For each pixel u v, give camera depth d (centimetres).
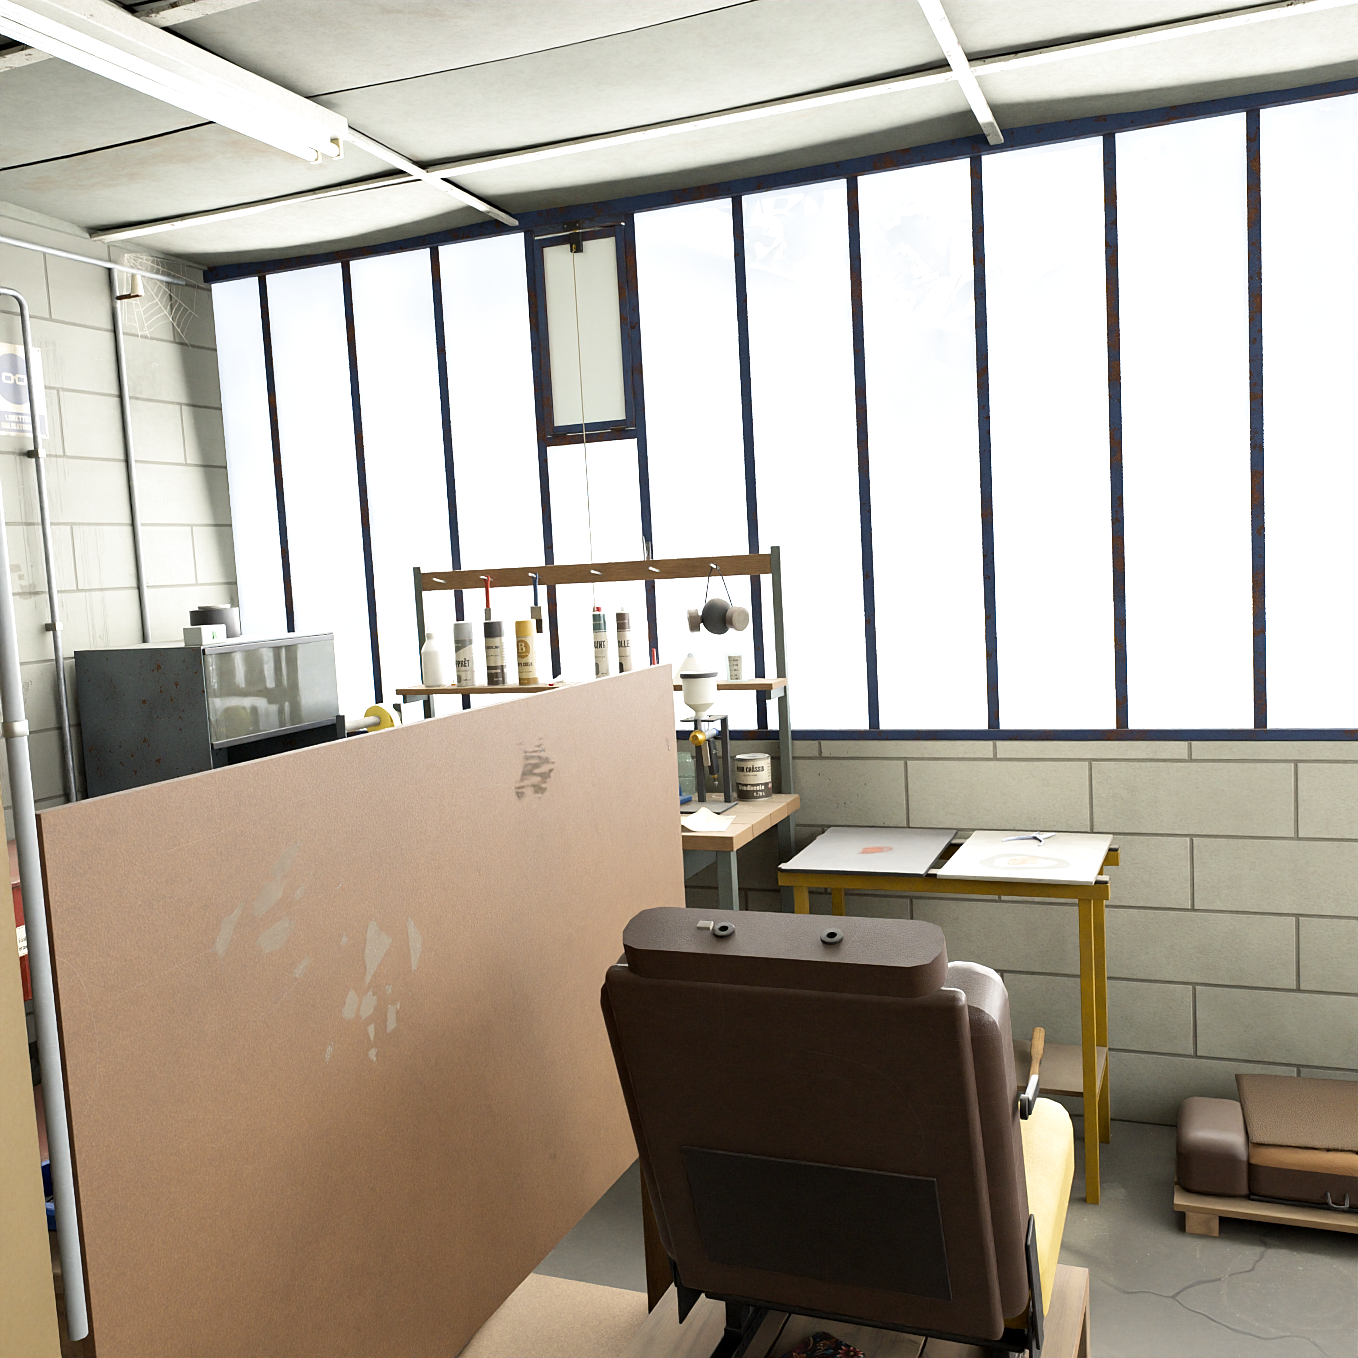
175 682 372.1
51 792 382.6
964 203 350.4
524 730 173.7
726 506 385.1
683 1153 163.6
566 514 405.1
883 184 357.9
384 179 355.5
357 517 434.2
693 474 387.9
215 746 370.8
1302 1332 259.0
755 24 272.2
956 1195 151.8
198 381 440.4
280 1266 127.4
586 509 402.3
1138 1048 353.1
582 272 394.0
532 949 174.9
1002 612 358.4
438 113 312.6
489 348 408.9
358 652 440.0
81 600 393.7
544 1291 237.7
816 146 344.2
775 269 371.8
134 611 412.9
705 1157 162.6
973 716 364.5
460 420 415.6
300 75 291.5
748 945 148.4
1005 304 349.3
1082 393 344.4
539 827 177.1
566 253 395.3
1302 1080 326.1
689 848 330.9
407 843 148.3
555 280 397.6
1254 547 332.2
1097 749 348.6
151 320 421.3
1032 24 278.9
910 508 364.8
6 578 98.2
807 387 372.0
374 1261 141.4
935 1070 144.4
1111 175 335.3
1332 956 332.4
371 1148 141.2
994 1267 156.0
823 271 366.7
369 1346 140.4
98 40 249.2
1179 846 343.5
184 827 116.4
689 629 378.1
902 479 364.7
